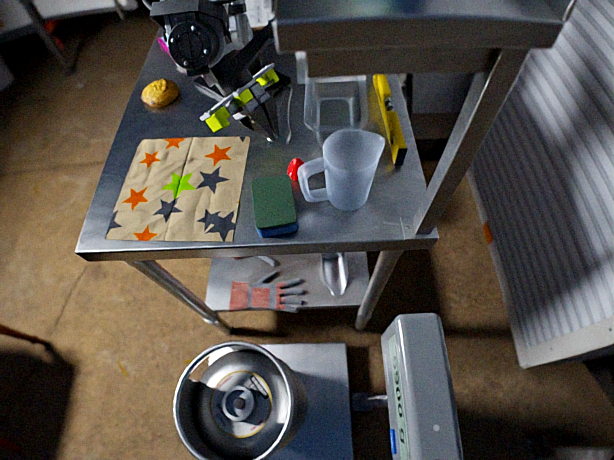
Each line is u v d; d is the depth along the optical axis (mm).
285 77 691
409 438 382
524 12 208
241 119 505
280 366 619
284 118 644
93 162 1780
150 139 641
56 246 1527
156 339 1286
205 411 656
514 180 895
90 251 526
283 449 1011
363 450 1061
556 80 682
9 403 1173
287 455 1002
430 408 388
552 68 689
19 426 1125
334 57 254
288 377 610
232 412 634
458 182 385
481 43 222
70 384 1209
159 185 581
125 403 1171
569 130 659
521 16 205
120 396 1184
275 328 1282
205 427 646
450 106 1140
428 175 1592
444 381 402
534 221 815
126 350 1270
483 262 1359
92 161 1785
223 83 468
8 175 1794
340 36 221
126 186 585
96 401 1176
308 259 1156
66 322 1337
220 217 540
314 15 212
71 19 2721
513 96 864
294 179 562
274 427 637
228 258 1177
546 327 766
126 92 2066
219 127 454
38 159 1834
